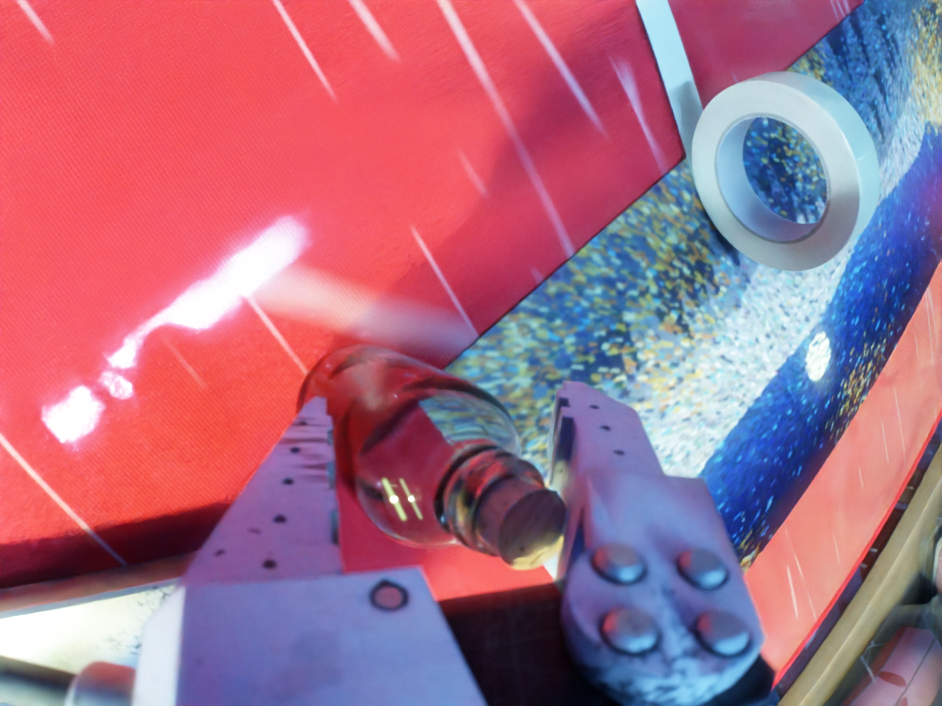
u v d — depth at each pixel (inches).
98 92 5.44
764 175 10.60
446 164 7.56
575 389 5.26
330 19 6.54
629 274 9.20
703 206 9.84
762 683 2.24
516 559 3.94
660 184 9.28
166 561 6.30
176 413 6.39
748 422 11.34
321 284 7.01
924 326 15.90
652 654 2.07
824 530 14.15
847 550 15.26
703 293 10.11
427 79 7.25
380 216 7.24
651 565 2.54
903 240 14.19
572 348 8.85
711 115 8.62
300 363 7.03
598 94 8.56
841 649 15.01
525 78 7.92
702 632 2.14
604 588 2.39
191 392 6.44
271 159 6.50
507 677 2.27
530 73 7.95
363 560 7.79
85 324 5.77
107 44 5.39
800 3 10.88
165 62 5.74
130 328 6.02
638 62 8.85
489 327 8.22
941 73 14.99
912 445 16.75
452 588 8.56
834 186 7.45
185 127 5.98
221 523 3.11
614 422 4.66
